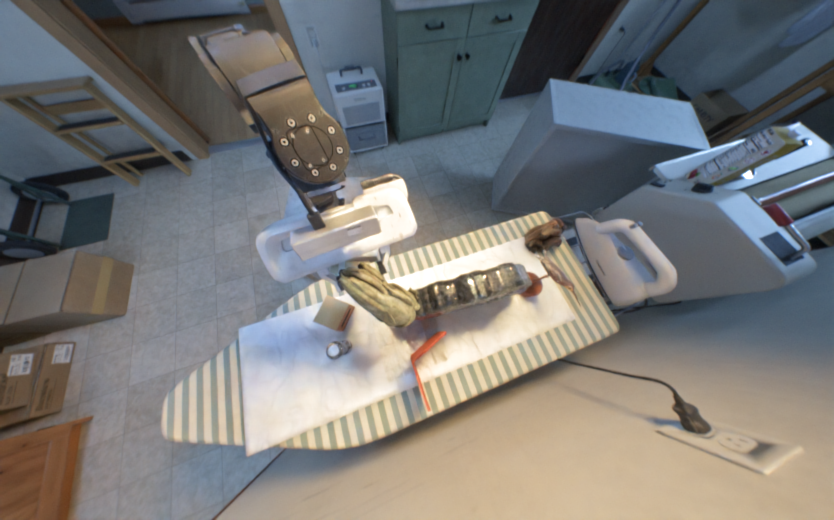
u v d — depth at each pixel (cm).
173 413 44.5
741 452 27.3
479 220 167.5
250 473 107.1
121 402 114.3
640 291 53.8
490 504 33.3
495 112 213.5
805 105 167.3
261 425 44.3
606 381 54.8
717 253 59.8
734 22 188.6
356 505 43.6
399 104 154.7
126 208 154.3
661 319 82.4
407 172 180.4
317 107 16.9
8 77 107.8
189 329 128.7
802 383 34.3
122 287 131.1
